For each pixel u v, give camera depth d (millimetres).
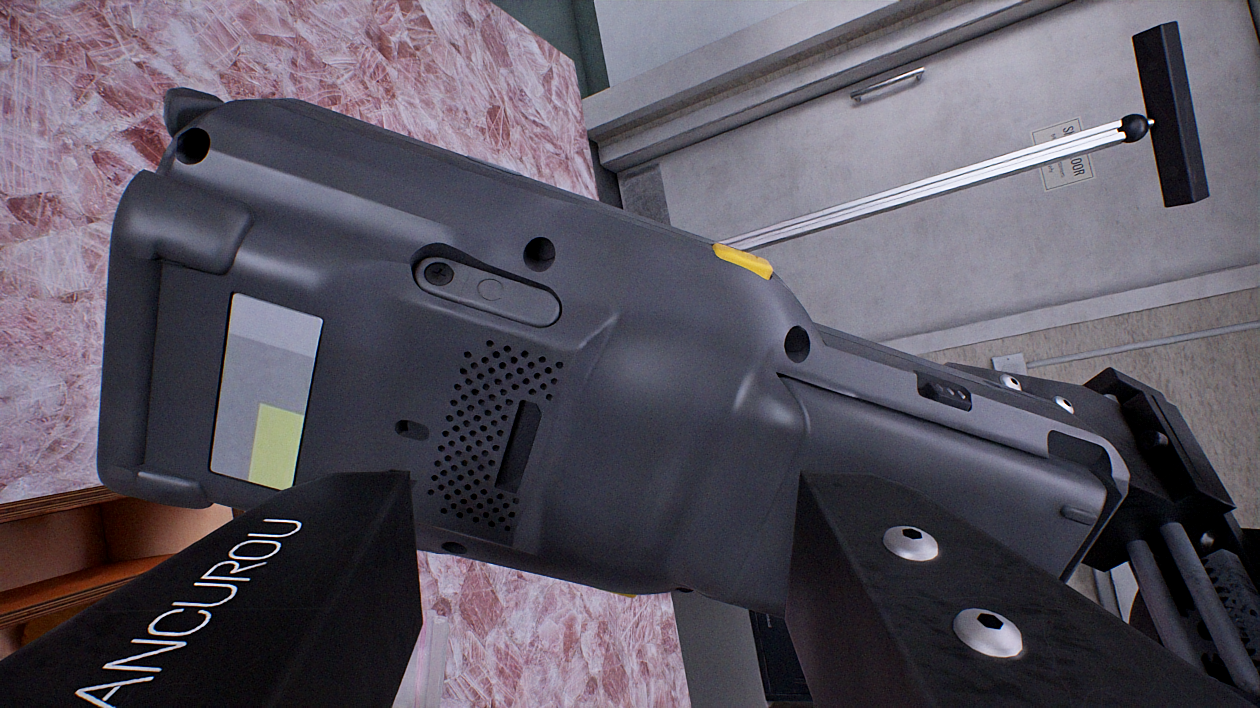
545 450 123
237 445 114
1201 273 1912
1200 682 62
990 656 64
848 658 77
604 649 788
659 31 2656
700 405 125
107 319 104
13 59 397
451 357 116
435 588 589
